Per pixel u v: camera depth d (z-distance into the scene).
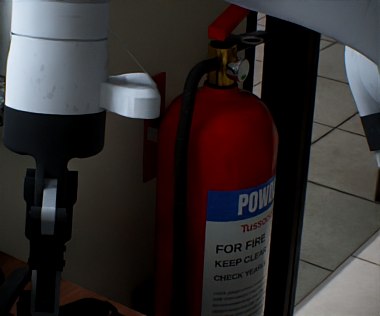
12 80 0.691
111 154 1.186
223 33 1.109
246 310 1.215
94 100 0.693
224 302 1.196
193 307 1.204
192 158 1.124
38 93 0.679
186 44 1.255
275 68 1.423
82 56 0.680
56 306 0.735
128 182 1.232
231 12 1.131
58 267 0.702
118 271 1.269
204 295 1.192
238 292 1.196
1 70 1.039
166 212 1.181
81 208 1.166
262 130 1.131
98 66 0.690
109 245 1.236
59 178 0.689
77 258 1.187
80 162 1.140
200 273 1.181
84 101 0.687
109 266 1.249
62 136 0.686
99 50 0.690
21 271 0.745
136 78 0.729
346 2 0.702
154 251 1.251
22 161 1.055
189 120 1.099
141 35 1.170
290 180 1.471
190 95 1.094
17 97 0.689
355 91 0.797
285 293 1.552
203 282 1.185
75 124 0.687
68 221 0.716
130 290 1.306
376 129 0.794
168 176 1.159
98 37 0.688
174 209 1.138
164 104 1.242
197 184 1.134
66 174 0.696
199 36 1.275
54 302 0.734
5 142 0.707
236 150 1.115
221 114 1.120
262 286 1.228
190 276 1.188
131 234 1.271
